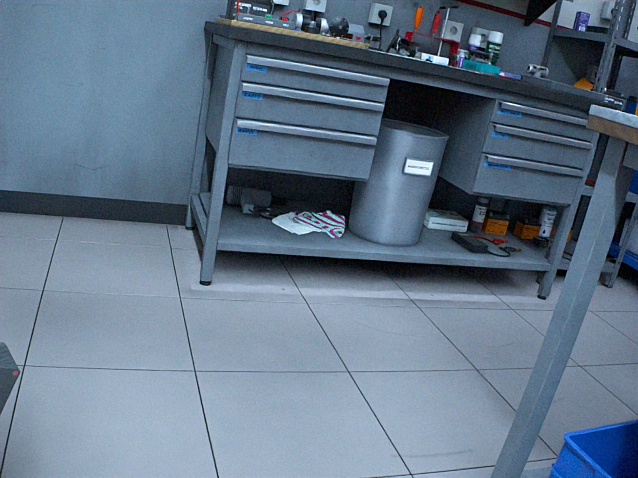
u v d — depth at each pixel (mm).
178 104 2494
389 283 2492
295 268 2461
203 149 2540
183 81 2464
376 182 2336
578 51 2927
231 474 1267
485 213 2804
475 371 1902
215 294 2098
